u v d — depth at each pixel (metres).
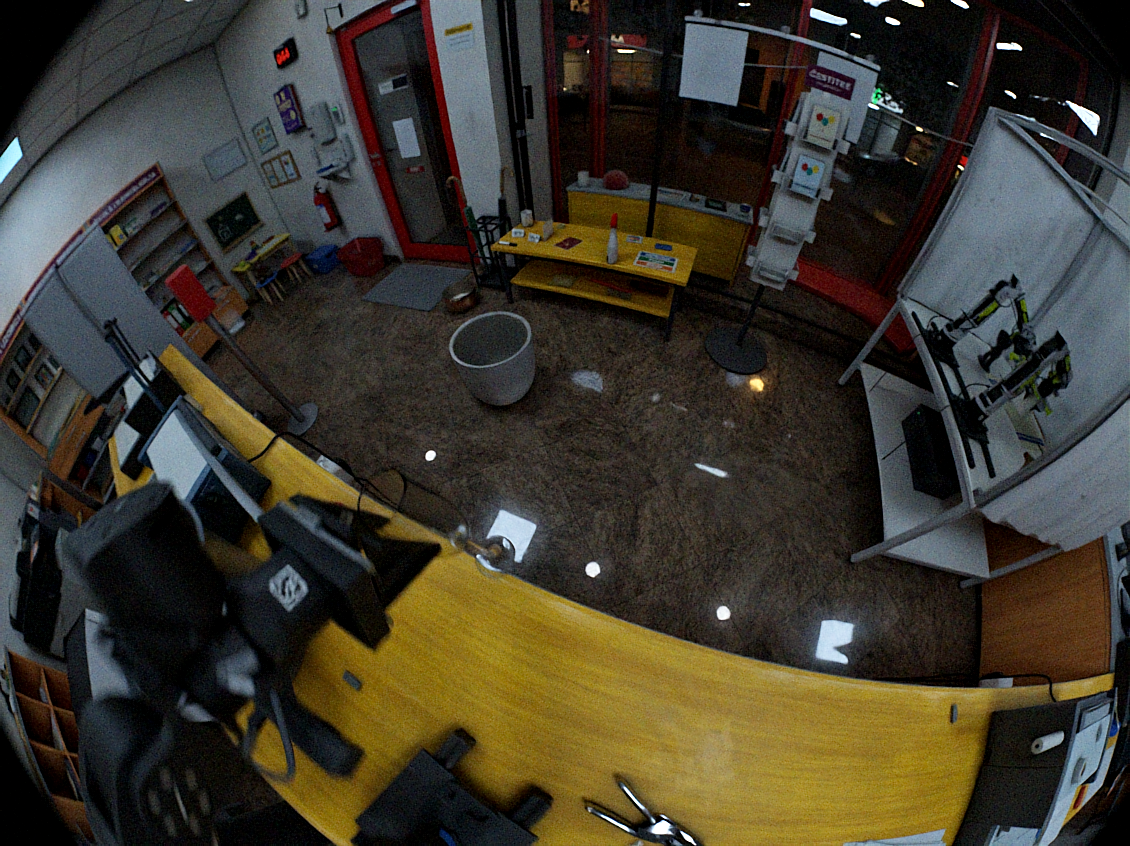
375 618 0.166
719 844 0.228
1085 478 0.290
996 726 0.190
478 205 2.010
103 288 0.499
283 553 0.147
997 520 0.570
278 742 0.271
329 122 1.545
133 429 0.529
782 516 1.390
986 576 0.889
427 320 2.174
